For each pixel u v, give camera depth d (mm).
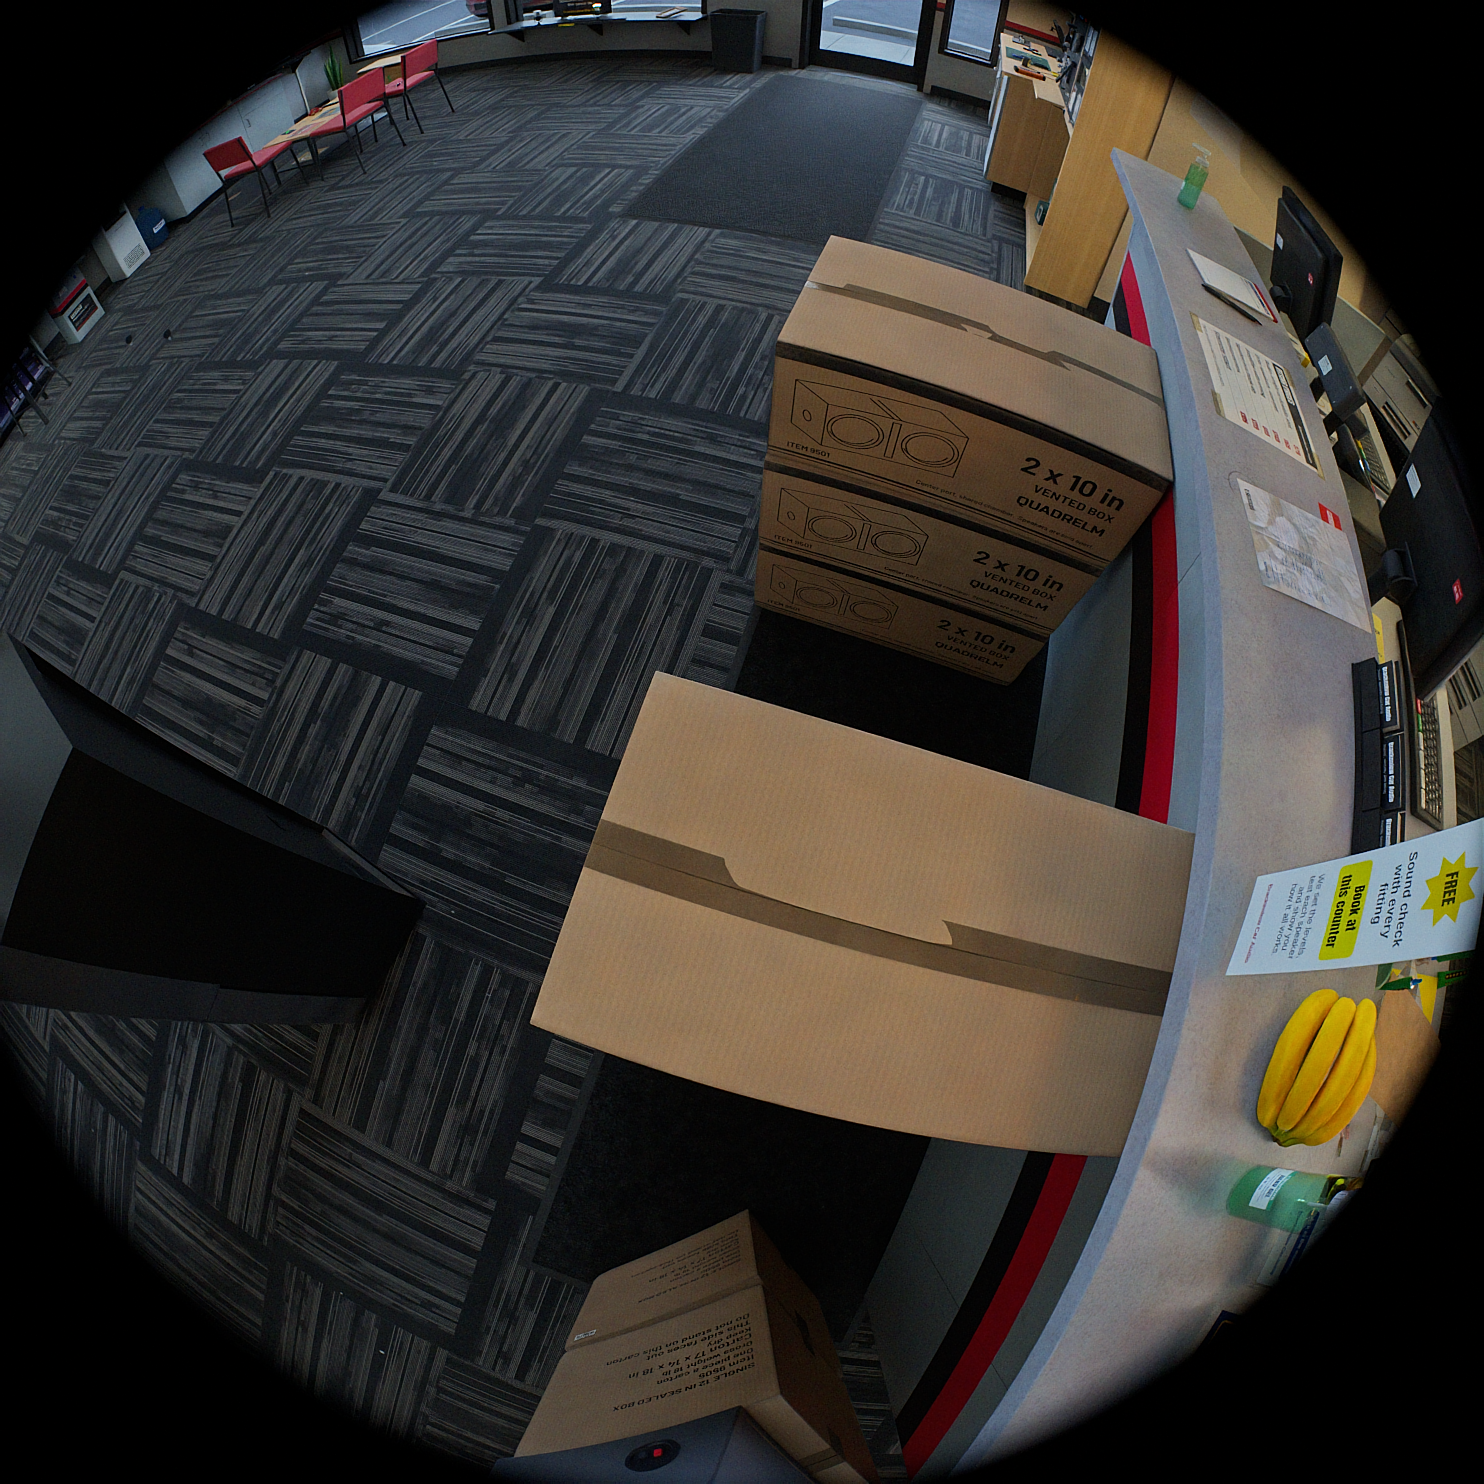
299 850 1287
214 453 2320
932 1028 615
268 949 1115
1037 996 622
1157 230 963
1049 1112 578
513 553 2088
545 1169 1493
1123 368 1150
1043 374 1122
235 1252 1289
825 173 2996
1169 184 1098
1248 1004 495
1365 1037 396
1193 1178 437
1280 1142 423
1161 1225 423
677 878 666
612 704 1920
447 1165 1482
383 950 1594
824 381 1185
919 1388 726
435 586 2052
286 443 2305
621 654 1971
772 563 1790
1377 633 952
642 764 705
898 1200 1459
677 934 648
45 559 2192
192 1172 1377
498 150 3229
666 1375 750
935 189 2993
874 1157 1505
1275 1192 361
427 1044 1598
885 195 2920
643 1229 1436
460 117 3586
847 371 1144
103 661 1984
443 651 1976
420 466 2224
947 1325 804
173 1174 1361
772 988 630
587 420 2278
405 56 2778
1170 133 1542
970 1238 942
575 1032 615
